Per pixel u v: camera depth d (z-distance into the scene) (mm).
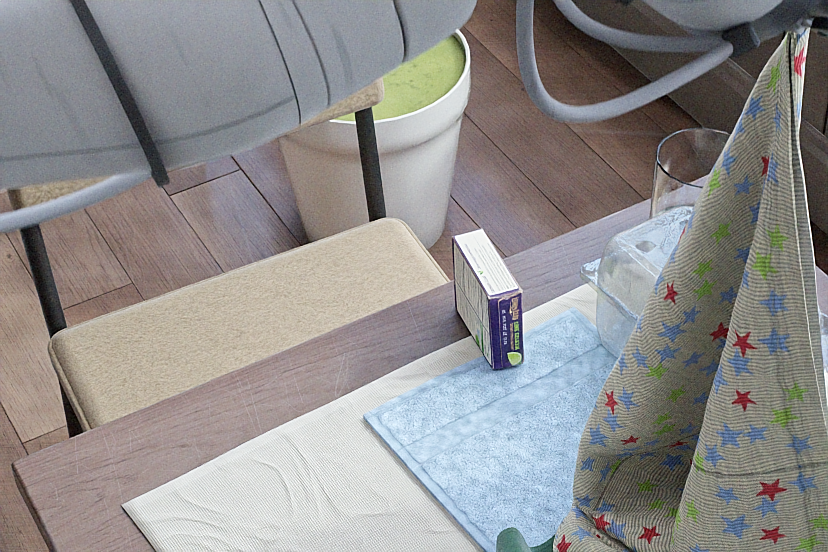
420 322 1348
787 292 904
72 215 2611
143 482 1235
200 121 462
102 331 1765
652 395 1052
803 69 855
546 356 1308
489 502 1204
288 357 1324
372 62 478
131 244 2558
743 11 642
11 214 566
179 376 1714
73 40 452
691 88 2714
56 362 1746
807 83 2458
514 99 2793
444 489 1214
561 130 2729
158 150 469
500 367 1294
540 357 1308
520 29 580
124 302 2465
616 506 1149
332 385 1301
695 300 984
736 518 1009
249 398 1293
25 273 2517
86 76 453
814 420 955
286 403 1288
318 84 470
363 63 475
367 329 1344
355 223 2430
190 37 450
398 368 1312
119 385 1707
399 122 2280
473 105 2785
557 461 1230
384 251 1843
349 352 1326
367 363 1317
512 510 1198
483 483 1217
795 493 992
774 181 877
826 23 757
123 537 1198
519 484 1216
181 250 2544
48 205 575
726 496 1001
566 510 1197
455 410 1270
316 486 1226
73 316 2447
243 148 482
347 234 1868
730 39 662
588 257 1398
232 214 2602
